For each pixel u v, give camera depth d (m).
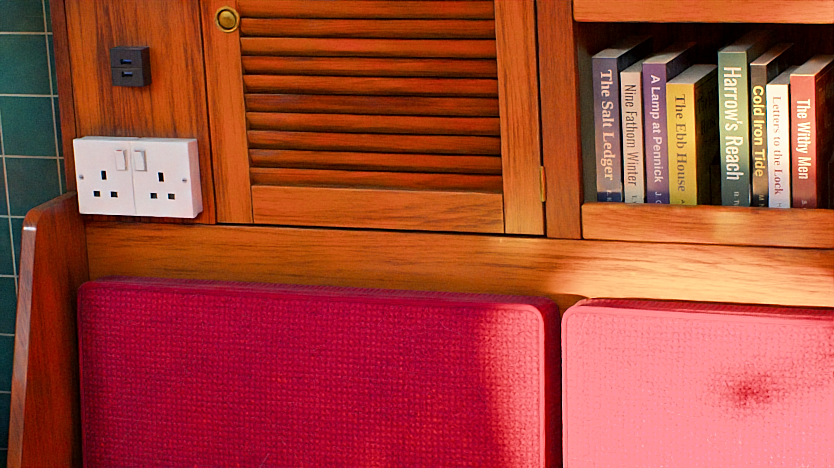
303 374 2.701
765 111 2.547
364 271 2.725
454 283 2.688
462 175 2.655
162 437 2.779
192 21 2.728
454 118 2.641
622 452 2.579
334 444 2.694
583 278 2.630
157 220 2.807
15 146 2.955
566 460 2.612
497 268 2.664
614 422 2.578
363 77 2.670
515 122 2.614
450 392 2.639
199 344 2.748
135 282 2.788
